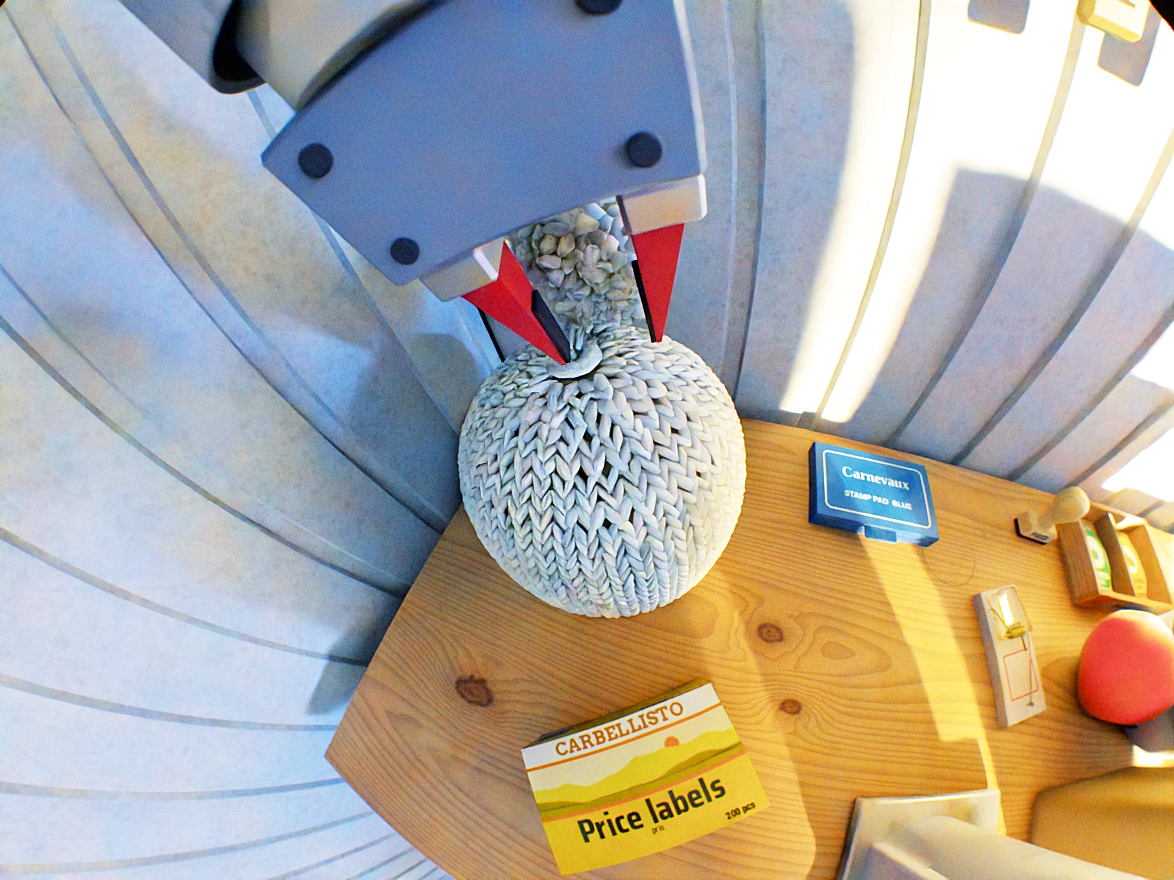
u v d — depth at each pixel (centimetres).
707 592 20.3
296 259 15.0
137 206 5.7
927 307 13.9
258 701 15.9
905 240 11.9
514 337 33.9
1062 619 9.0
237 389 14.1
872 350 18.6
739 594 19.7
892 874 5.0
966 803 6.2
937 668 12.4
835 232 14.0
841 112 8.6
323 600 22.1
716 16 7.0
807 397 25.0
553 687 18.7
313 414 20.0
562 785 11.9
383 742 17.4
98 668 5.9
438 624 22.7
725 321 23.2
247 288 12.9
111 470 7.8
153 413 9.7
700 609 19.8
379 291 21.6
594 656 19.4
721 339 24.5
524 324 10.0
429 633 22.4
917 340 15.9
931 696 11.6
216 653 13.4
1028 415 13.2
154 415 9.8
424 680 20.1
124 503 8.6
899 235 11.9
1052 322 8.3
